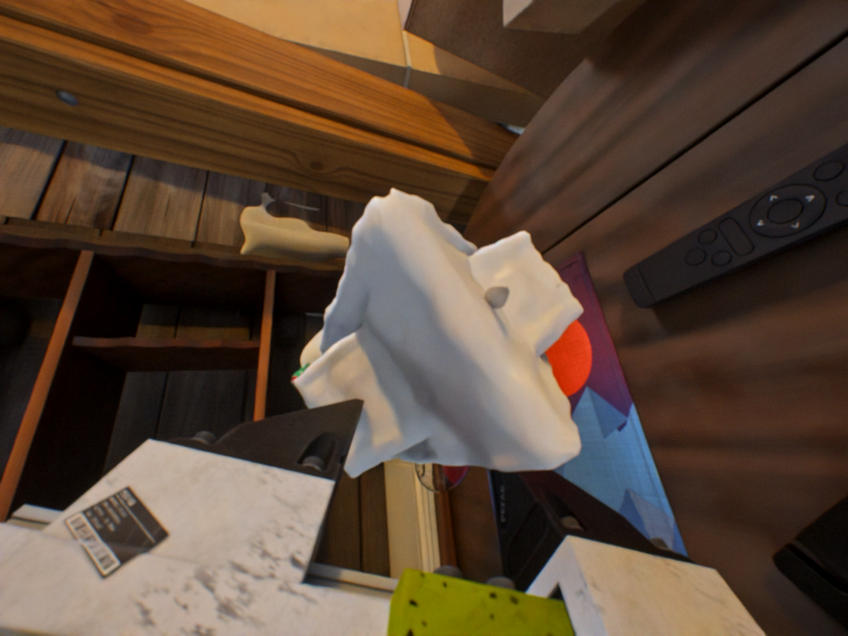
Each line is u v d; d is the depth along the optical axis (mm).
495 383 85
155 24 418
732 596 74
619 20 377
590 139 341
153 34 411
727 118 234
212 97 424
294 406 825
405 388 133
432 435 130
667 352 260
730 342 224
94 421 528
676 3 272
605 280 314
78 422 486
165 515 55
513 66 685
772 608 199
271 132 475
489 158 635
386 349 133
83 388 493
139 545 50
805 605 187
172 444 70
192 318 803
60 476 454
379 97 560
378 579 69
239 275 616
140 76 392
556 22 364
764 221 199
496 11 590
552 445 81
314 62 522
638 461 275
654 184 277
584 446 324
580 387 332
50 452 431
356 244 102
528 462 86
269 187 1040
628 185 298
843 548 170
